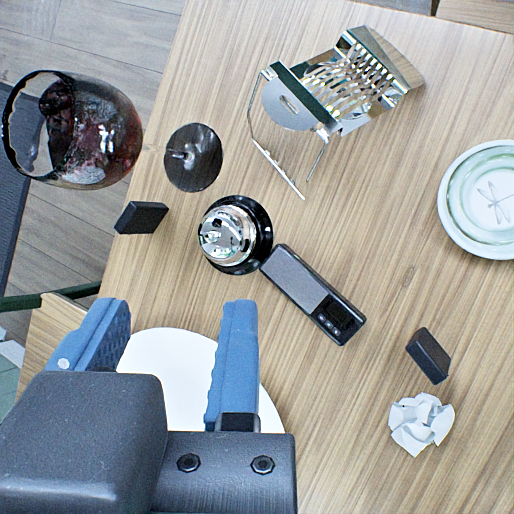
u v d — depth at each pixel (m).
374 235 0.439
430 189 0.415
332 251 0.457
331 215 0.456
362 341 0.449
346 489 0.462
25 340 1.762
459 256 0.407
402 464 0.437
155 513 0.082
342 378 0.459
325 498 0.472
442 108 0.407
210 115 0.507
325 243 0.460
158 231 0.545
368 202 0.440
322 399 0.469
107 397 0.084
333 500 0.469
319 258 0.463
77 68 1.582
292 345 0.480
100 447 0.074
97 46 1.539
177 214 0.532
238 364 0.130
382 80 0.428
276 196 0.479
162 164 0.538
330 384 0.464
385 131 0.429
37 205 1.696
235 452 0.094
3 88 1.746
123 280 0.571
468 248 0.382
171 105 0.529
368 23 0.430
